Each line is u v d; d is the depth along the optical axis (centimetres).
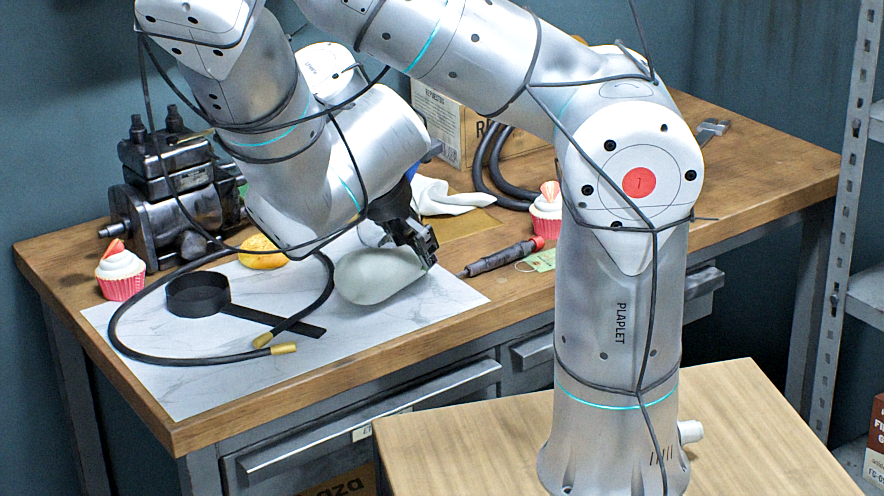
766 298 262.4
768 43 241.6
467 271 175.9
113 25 187.9
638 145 109.0
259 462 156.0
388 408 165.1
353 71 147.8
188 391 154.3
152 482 223.0
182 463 154.5
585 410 124.6
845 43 226.4
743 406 143.0
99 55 188.4
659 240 113.9
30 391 202.7
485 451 137.5
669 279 118.0
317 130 131.2
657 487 127.7
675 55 257.2
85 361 206.3
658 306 118.6
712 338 280.5
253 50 115.5
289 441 159.5
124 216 179.6
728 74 252.9
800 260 214.8
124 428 215.4
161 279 177.2
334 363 158.8
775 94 243.9
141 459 219.8
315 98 134.9
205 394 153.6
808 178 201.0
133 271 173.0
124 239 181.1
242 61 115.3
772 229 201.5
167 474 224.2
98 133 192.9
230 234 191.1
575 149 111.0
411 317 167.7
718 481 131.6
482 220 192.1
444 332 166.2
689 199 111.8
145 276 180.5
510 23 114.7
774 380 267.7
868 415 248.0
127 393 158.9
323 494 211.7
